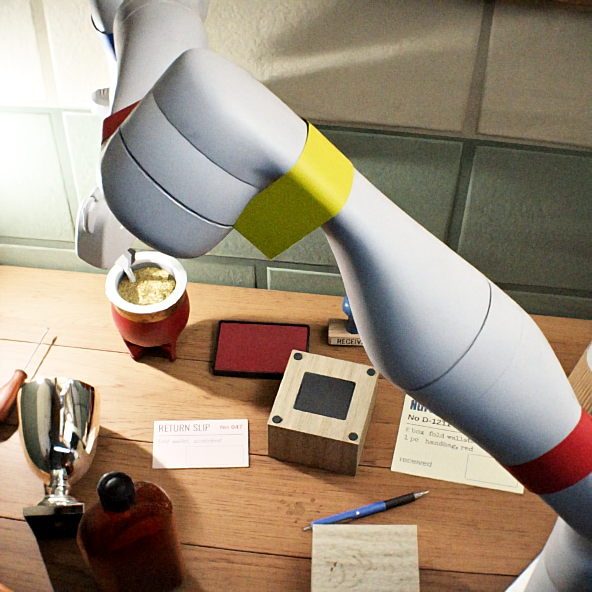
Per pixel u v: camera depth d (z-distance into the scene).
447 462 1.102
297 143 0.564
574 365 1.188
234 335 1.207
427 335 0.608
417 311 0.602
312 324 1.231
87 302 1.255
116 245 0.971
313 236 1.194
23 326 1.230
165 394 1.164
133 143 0.561
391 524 1.054
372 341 0.628
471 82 0.997
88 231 0.938
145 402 1.157
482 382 0.624
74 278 1.281
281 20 0.967
